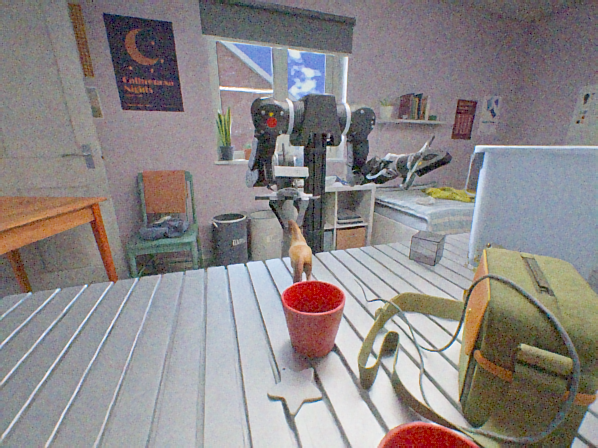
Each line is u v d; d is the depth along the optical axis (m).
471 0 2.478
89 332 0.491
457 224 1.954
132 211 2.132
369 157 2.717
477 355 0.310
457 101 2.880
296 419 0.338
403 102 2.564
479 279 0.343
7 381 0.397
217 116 2.287
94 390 0.376
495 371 0.293
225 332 0.493
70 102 1.574
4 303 0.578
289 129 0.796
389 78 2.538
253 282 0.671
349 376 0.401
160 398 0.378
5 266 1.690
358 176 0.959
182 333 0.490
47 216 1.202
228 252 2.143
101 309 0.559
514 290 0.300
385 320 0.505
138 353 0.443
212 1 1.899
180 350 0.450
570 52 2.608
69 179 1.677
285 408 0.365
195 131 2.116
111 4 1.736
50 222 1.256
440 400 0.364
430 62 2.634
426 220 2.015
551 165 0.610
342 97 2.508
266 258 2.274
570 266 0.357
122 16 1.768
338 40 2.263
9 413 0.344
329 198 2.403
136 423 0.332
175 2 1.842
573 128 2.634
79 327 0.504
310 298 0.493
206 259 2.439
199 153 2.173
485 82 2.931
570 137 2.663
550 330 0.266
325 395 0.377
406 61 2.545
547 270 0.343
